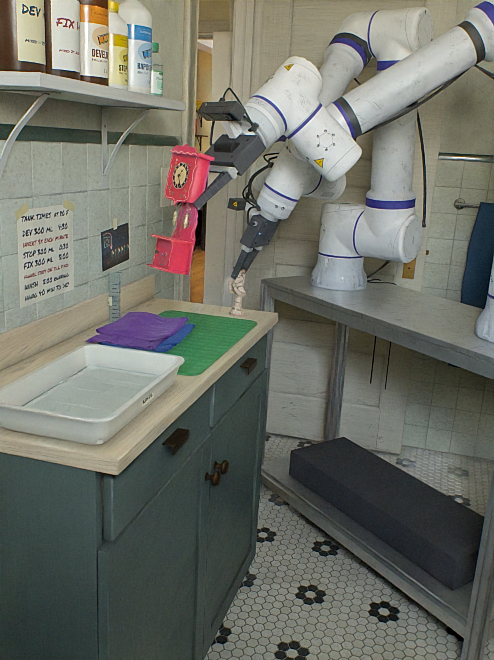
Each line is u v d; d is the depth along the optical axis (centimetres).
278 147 185.6
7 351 131.6
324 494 231.4
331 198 182.1
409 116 199.3
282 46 271.6
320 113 137.1
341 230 219.8
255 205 176.6
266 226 172.3
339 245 222.1
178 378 131.9
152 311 181.9
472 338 174.2
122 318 162.7
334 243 222.5
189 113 208.1
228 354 148.6
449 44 148.7
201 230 878.0
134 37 145.8
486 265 275.4
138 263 188.4
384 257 215.1
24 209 133.7
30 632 111.7
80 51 128.1
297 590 206.9
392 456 302.0
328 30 266.6
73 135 147.6
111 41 137.8
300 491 236.8
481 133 272.3
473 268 277.2
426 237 275.3
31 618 110.9
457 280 288.8
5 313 132.2
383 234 210.3
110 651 108.7
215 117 132.3
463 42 148.4
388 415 298.8
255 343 176.0
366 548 206.9
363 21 196.9
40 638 111.4
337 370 264.8
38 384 116.3
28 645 112.6
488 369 160.2
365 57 199.1
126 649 117.4
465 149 275.5
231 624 190.7
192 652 157.6
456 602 182.6
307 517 228.6
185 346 151.3
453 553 187.6
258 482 200.2
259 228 169.2
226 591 182.3
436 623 195.9
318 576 214.3
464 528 200.5
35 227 138.2
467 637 174.4
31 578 108.6
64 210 148.0
